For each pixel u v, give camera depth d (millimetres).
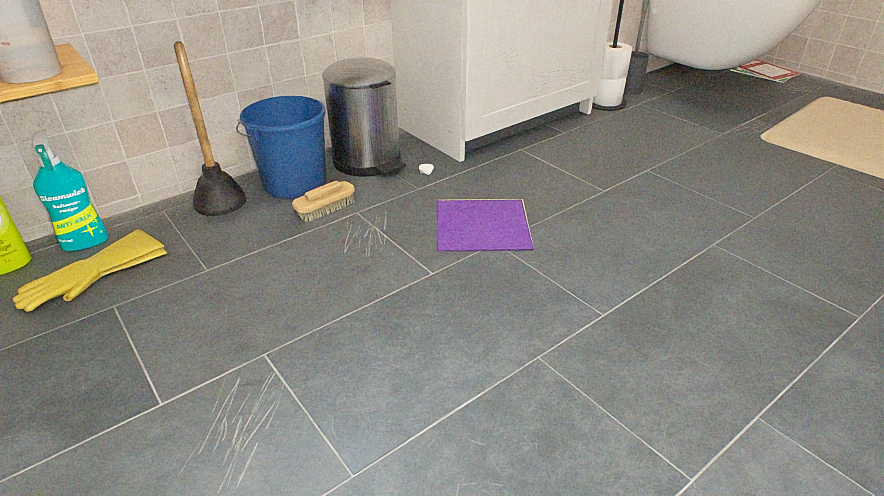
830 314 1211
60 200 1333
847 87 2265
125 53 1390
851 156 1747
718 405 1022
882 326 1181
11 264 1336
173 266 1358
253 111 1590
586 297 1259
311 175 1584
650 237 1442
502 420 998
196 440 969
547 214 1532
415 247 1414
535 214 1532
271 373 1087
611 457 938
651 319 1201
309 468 925
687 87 2274
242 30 1533
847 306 1231
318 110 1607
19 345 1151
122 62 1395
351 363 1107
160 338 1164
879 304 1235
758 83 2305
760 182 1662
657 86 2285
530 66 1745
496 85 1694
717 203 1571
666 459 937
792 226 1479
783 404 1023
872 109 2036
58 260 1379
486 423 993
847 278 1307
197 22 1457
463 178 1692
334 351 1132
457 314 1217
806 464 926
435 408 1020
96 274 1295
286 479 910
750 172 1711
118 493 892
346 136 1641
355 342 1152
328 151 1839
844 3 2208
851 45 2238
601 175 1701
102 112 1417
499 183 1667
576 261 1364
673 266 1346
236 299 1260
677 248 1404
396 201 1589
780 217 1513
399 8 1735
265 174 1570
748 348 1133
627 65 2032
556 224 1492
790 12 1883
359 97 1567
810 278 1308
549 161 1775
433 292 1275
